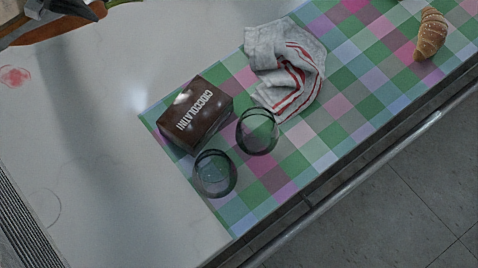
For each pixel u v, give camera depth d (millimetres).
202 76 1144
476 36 1178
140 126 1102
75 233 1019
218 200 1041
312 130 1096
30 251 758
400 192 1998
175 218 1029
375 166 1808
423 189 2002
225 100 1055
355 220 1959
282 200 1040
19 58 1164
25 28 2278
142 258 1001
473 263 1899
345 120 1104
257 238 1936
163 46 1174
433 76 1141
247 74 1145
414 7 1208
